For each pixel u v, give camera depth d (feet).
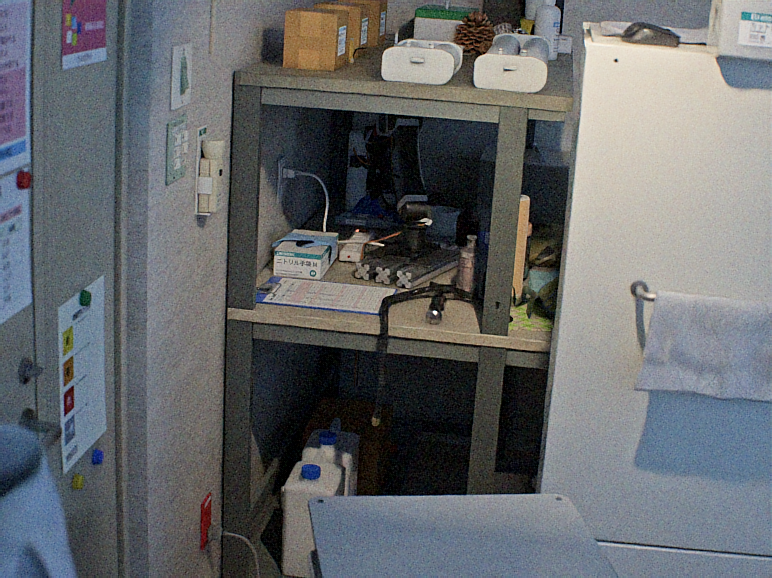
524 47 9.793
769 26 6.248
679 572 7.316
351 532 6.156
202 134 8.201
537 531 6.285
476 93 8.626
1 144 5.522
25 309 6.006
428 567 5.858
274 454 11.752
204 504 9.172
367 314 9.377
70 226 6.499
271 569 10.353
